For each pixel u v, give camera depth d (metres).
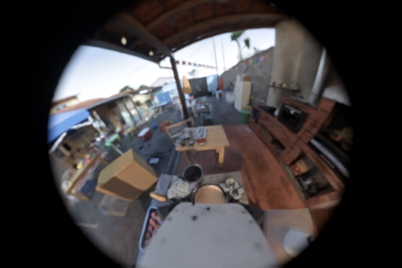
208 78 7.368
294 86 0.859
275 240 0.147
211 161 1.657
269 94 1.745
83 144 2.216
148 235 0.219
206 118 2.937
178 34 0.710
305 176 0.735
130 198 0.851
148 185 1.108
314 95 0.505
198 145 1.064
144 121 5.279
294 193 0.683
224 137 1.111
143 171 0.978
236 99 3.572
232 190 0.434
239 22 0.617
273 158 1.345
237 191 0.426
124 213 0.774
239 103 3.333
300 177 0.747
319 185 0.426
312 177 0.584
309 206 0.398
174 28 0.583
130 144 2.833
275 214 0.263
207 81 7.604
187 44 1.103
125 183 0.766
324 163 0.347
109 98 2.509
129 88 8.730
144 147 2.464
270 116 1.367
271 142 1.601
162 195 0.413
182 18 0.455
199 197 0.142
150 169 1.252
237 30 0.807
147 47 0.767
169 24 0.499
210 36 0.972
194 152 1.811
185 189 0.441
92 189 0.989
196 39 1.027
